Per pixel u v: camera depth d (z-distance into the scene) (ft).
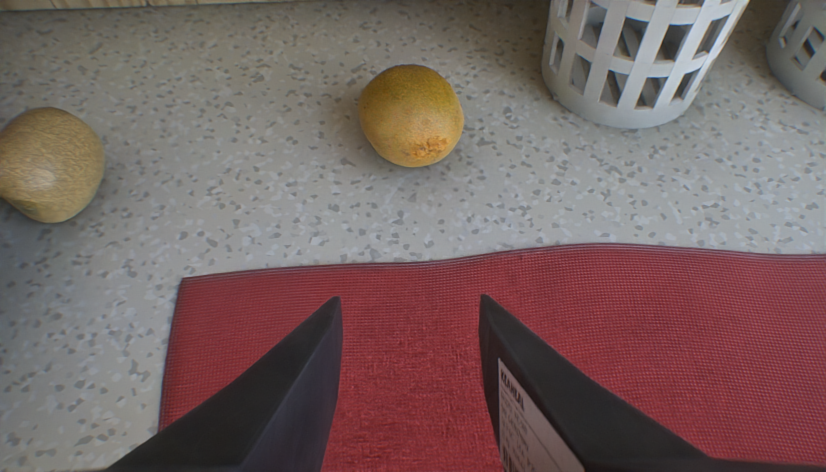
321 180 0.932
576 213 0.888
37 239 0.881
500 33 1.117
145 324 0.802
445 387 0.744
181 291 0.825
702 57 0.863
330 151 0.964
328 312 0.378
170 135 0.991
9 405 0.743
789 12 1.000
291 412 0.291
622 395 0.734
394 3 1.173
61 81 1.070
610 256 0.842
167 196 0.921
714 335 0.774
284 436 0.282
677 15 0.779
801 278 0.816
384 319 0.796
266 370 0.305
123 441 0.716
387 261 0.849
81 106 1.034
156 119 1.012
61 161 0.807
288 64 1.081
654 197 0.901
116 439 0.718
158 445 0.243
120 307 0.816
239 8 1.175
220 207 0.907
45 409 0.740
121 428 0.725
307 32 1.130
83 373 0.765
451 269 0.834
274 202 0.910
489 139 0.971
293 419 0.294
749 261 0.831
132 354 0.778
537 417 0.280
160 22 1.157
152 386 0.754
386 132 0.838
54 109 0.832
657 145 0.958
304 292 0.821
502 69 1.062
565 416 0.262
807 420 0.712
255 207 0.906
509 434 0.331
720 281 0.814
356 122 0.998
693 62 0.864
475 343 0.775
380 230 0.878
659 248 0.847
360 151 0.963
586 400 0.275
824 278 0.816
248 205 0.908
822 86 0.965
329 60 1.085
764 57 1.068
